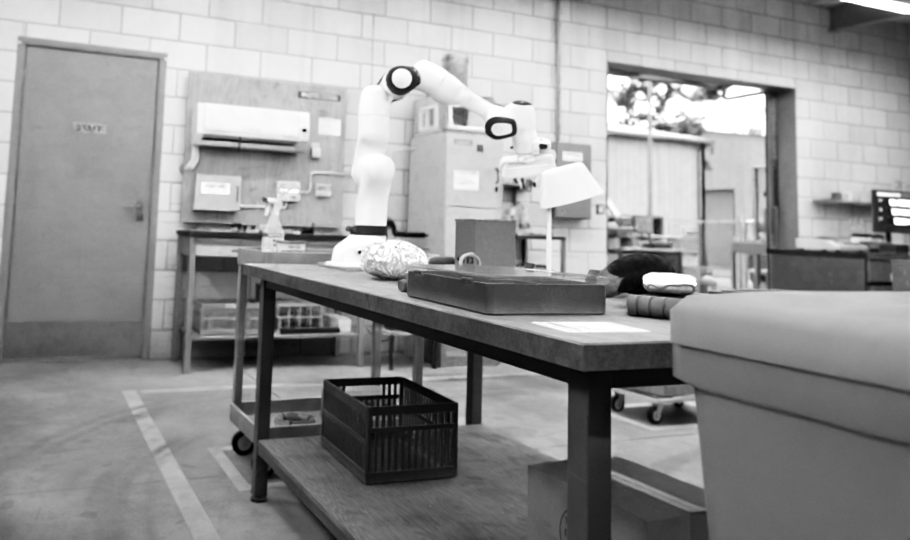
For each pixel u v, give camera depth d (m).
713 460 0.894
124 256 5.056
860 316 0.752
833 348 0.748
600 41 6.697
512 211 6.046
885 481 0.714
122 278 5.041
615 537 1.503
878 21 7.408
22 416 3.523
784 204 7.595
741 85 7.490
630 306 1.386
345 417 2.332
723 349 0.866
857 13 7.600
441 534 1.827
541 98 6.411
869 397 0.717
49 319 4.853
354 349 5.604
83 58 5.055
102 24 5.104
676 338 0.931
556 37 6.519
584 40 6.631
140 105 5.171
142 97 5.180
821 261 4.661
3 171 4.804
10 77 4.862
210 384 4.362
